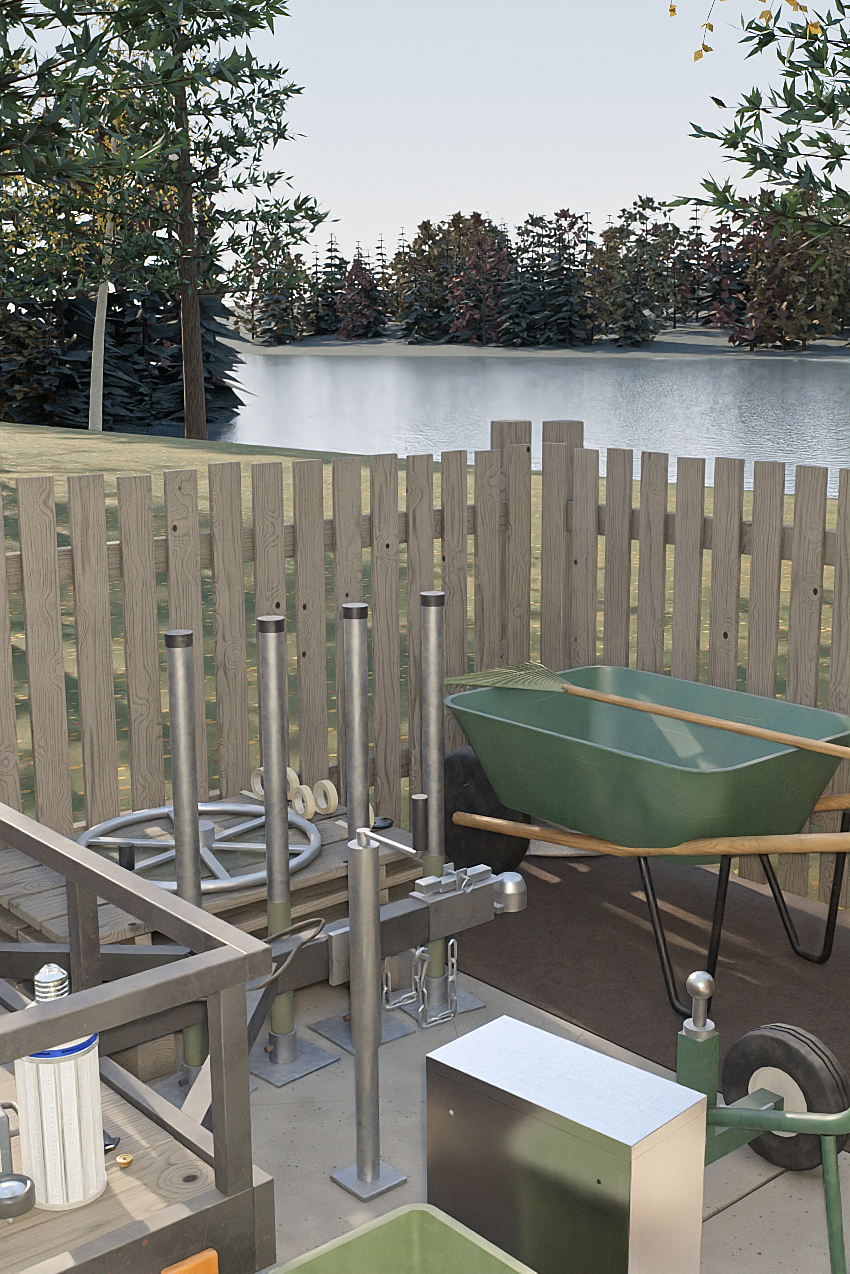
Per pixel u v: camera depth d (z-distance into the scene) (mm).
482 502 4266
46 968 1674
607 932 3748
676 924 3796
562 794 3452
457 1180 1838
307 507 3860
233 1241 1711
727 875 3139
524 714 3848
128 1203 1708
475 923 2776
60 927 2927
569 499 4423
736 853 3092
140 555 3555
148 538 3563
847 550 3614
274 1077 3008
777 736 3259
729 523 3877
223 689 3772
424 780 3242
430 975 3325
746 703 3702
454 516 4203
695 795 3119
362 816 3106
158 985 1582
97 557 3480
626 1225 1654
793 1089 2637
